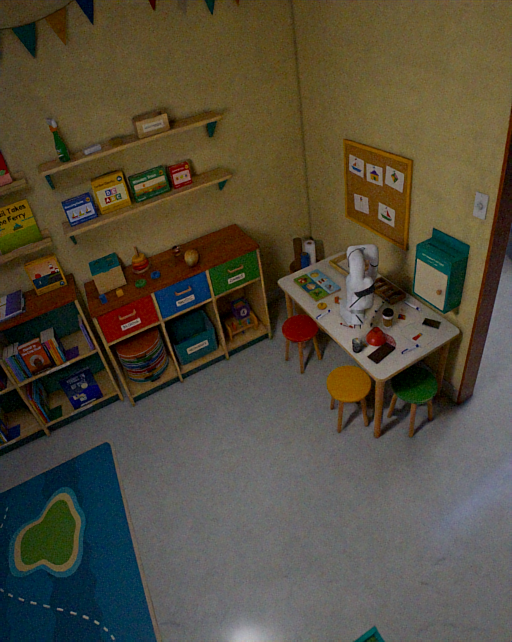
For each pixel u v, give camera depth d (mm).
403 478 2182
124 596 1932
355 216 2790
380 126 2258
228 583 1918
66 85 2214
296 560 1951
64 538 2215
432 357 2570
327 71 2500
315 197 3217
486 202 1794
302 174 3200
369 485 2188
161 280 2628
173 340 3237
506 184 1692
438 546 1878
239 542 2067
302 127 3011
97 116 2363
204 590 1909
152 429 2744
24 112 2179
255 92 2730
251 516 2166
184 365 3051
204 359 3066
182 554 2062
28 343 2506
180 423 2746
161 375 3007
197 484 2369
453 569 1786
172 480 2415
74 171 2444
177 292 2671
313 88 2703
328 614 1744
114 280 2618
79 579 2025
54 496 2439
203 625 1789
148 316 2653
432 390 2230
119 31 2208
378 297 2570
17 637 1830
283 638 1700
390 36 1942
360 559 1903
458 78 1692
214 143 2767
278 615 1775
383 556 1893
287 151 3047
